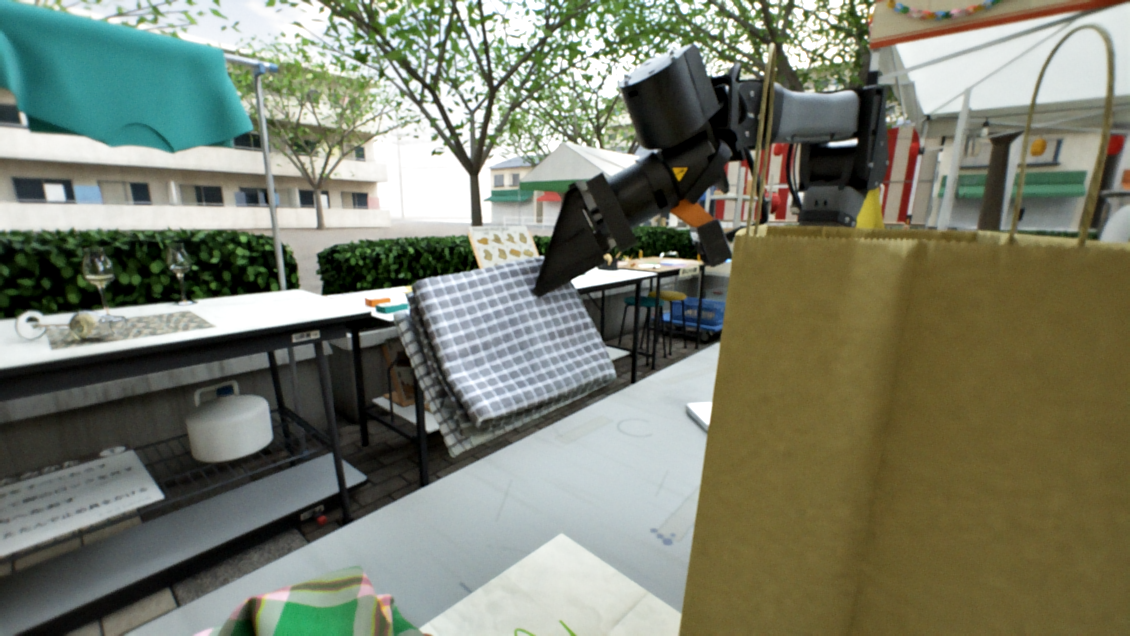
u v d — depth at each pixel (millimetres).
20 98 1236
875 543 187
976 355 157
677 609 376
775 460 191
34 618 1121
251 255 1924
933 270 164
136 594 1265
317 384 2149
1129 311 137
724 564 209
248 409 1452
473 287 418
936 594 171
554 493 530
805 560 196
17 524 1114
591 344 456
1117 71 3343
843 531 190
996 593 161
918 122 3722
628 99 401
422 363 407
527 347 418
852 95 547
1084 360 143
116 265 1614
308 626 317
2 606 1154
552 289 439
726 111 424
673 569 419
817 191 609
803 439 184
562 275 437
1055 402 147
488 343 404
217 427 1387
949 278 161
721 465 200
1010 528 156
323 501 1604
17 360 959
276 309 1486
